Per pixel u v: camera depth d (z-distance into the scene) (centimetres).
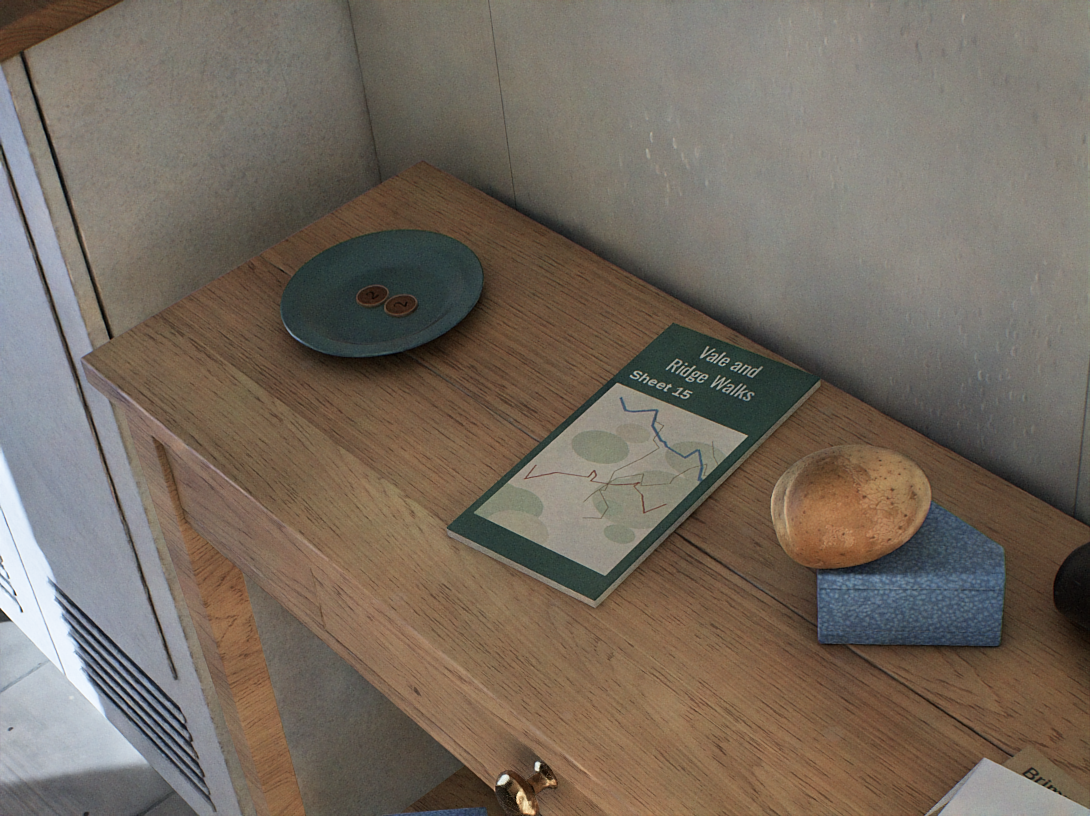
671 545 115.0
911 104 107.6
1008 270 108.1
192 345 138.3
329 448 127.1
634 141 130.7
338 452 126.7
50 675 237.0
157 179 148.6
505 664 110.3
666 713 105.6
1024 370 111.1
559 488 119.3
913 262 114.1
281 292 141.2
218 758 186.4
